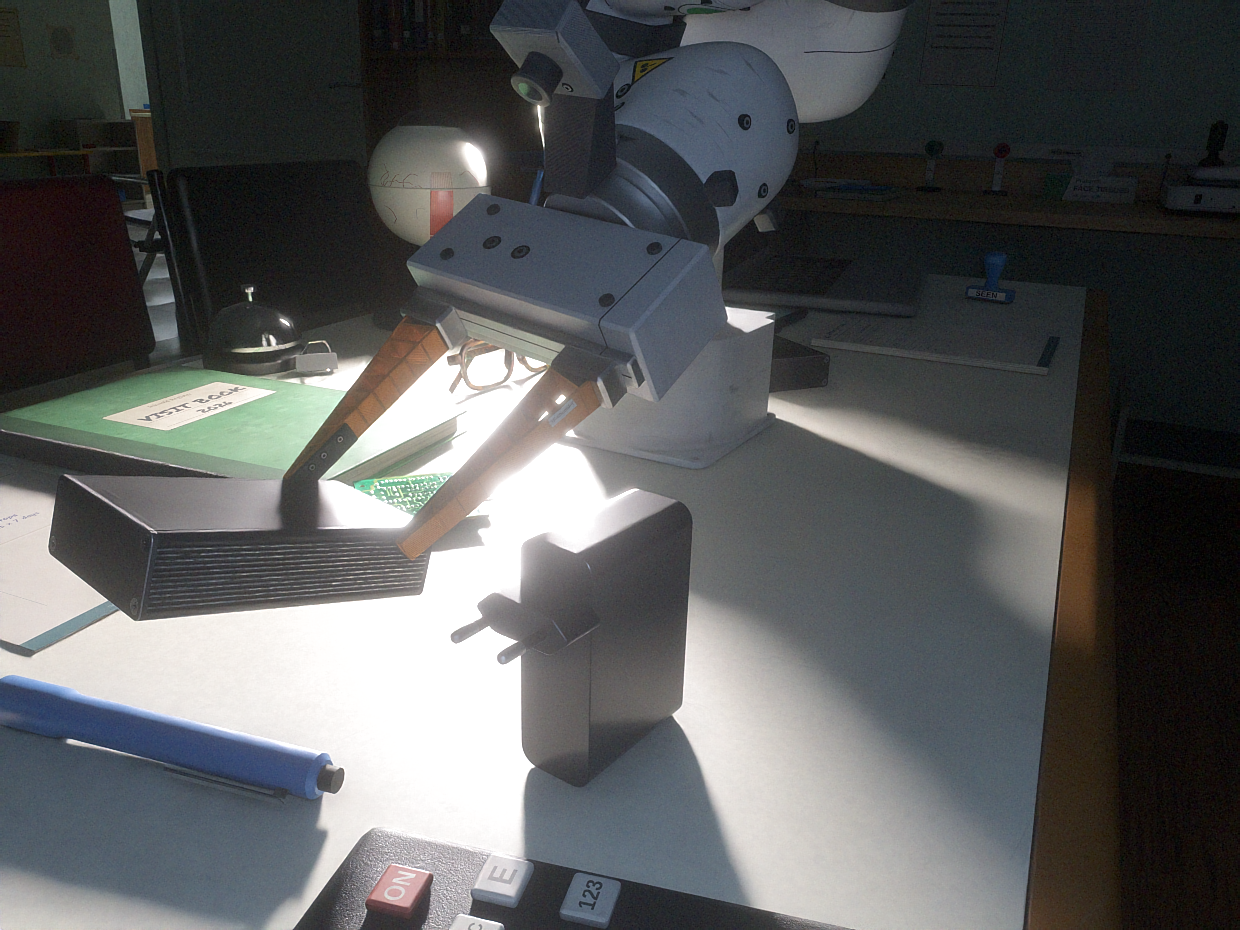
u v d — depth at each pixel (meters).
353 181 1.760
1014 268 2.774
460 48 3.007
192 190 1.477
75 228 1.282
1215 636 1.964
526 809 0.318
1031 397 0.794
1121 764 1.569
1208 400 2.669
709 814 0.318
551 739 0.329
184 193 1.469
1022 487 0.602
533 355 0.418
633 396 0.627
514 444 0.355
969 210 2.244
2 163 7.695
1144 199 2.559
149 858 0.294
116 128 8.423
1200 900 1.300
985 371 0.870
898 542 0.521
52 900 0.278
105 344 1.325
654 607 0.333
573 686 0.316
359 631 0.422
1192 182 2.223
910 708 0.377
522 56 0.372
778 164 0.440
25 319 1.219
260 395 0.693
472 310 0.413
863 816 0.319
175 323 4.409
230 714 0.363
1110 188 2.466
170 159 3.804
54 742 0.345
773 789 0.330
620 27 0.451
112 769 0.332
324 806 0.317
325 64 3.382
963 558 0.505
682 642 0.355
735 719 0.367
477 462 0.359
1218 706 1.730
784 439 0.679
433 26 3.027
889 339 0.946
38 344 1.236
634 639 0.327
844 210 2.360
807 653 0.413
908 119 2.774
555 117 0.392
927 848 0.305
